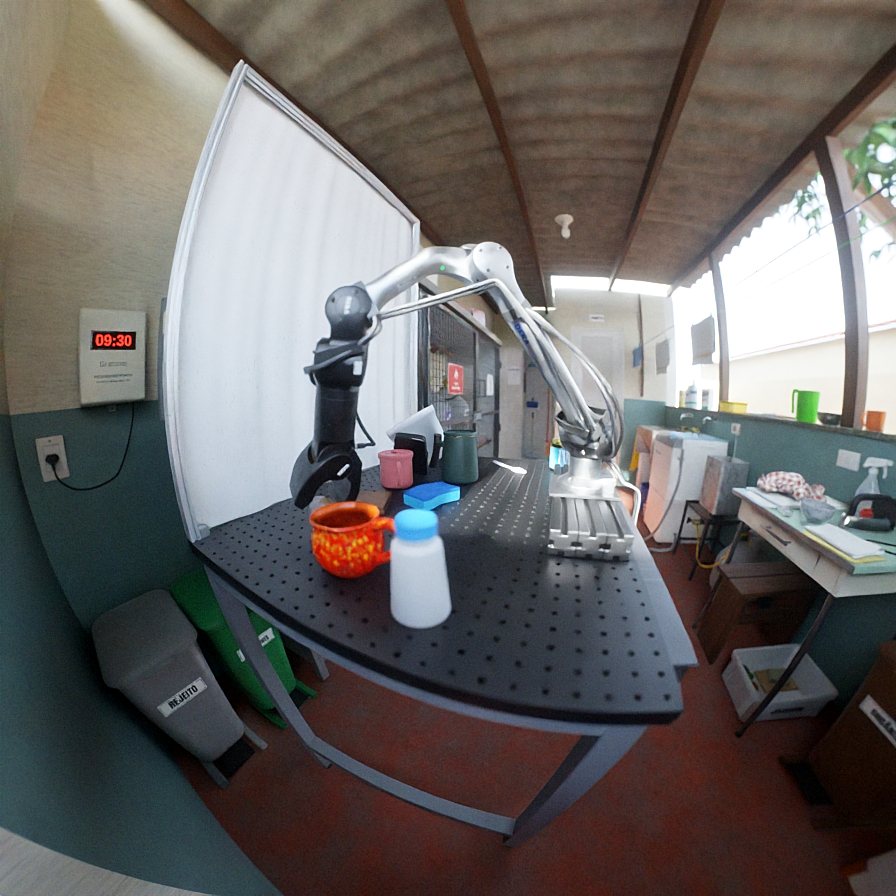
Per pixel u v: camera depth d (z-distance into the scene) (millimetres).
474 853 279
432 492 563
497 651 211
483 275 378
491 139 1055
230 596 367
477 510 541
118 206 320
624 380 3174
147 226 426
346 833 305
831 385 2279
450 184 1528
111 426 474
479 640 225
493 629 239
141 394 502
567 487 504
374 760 555
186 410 343
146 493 592
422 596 238
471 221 2041
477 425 2080
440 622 250
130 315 424
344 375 359
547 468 852
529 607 268
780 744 286
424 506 531
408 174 1419
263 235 407
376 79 625
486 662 199
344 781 461
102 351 371
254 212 368
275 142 333
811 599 521
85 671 212
